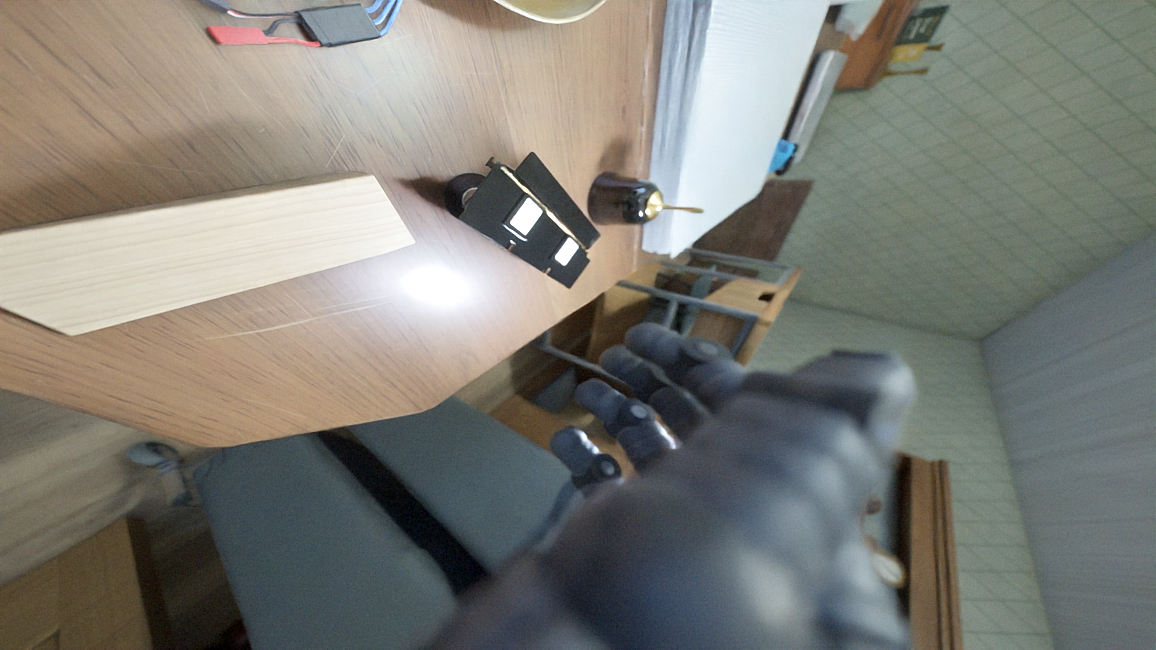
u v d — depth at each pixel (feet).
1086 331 5.593
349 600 1.509
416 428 2.262
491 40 0.644
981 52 5.175
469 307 0.936
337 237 0.524
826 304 9.631
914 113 6.019
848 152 6.917
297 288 0.588
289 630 1.449
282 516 1.868
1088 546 3.969
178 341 0.501
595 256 1.349
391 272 0.709
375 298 0.709
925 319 8.442
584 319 4.910
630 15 0.887
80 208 0.383
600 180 1.095
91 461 2.093
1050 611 3.957
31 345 0.401
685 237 1.680
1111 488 4.077
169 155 0.413
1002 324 7.608
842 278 8.845
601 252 1.371
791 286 3.717
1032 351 6.428
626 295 4.004
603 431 6.416
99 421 2.037
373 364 0.782
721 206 1.925
